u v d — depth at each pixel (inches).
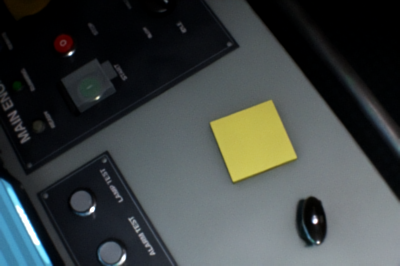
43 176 29.17
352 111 62.51
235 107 29.31
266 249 26.83
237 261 26.78
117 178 28.60
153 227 27.61
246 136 28.33
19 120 30.22
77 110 29.48
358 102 29.22
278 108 29.05
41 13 32.30
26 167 29.30
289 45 65.88
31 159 29.41
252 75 29.79
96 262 27.32
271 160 27.80
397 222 26.54
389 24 65.49
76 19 31.89
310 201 24.95
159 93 29.87
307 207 24.85
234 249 26.98
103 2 32.07
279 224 27.15
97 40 31.29
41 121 29.91
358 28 65.71
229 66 30.09
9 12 31.29
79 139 29.50
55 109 30.20
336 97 63.23
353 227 26.71
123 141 29.34
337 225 26.83
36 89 30.71
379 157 60.50
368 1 66.75
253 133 28.34
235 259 26.82
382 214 26.75
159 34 31.00
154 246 27.30
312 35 30.49
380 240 26.36
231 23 30.91
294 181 27.75
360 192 27.22
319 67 64.61
